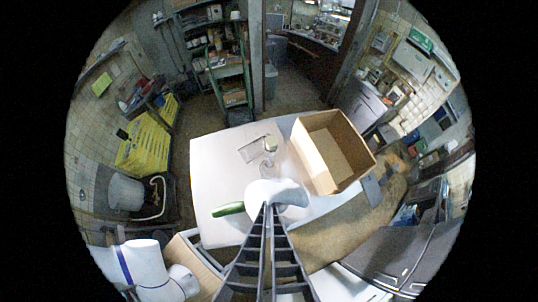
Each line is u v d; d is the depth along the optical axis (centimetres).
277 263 81.7
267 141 18.2
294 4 222.1
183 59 135.1
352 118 114.7
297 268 5.1
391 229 63.4
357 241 87.2
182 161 126.1
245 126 55.8
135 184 57.8
